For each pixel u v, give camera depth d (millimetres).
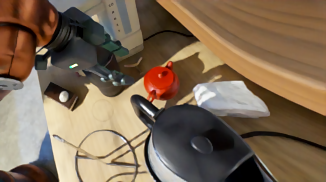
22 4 226
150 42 666
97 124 588
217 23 140
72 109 644
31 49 224
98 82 519
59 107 680
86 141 574
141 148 499
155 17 715
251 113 411
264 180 278
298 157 412
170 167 285
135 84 606
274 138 425
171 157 290
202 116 301
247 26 131
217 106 421
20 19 217
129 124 548
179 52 599
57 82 746
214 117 296
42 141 1587
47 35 259
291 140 422
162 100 516
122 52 426
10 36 211
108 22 552
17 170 1333
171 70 515
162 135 312
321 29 120
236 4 143
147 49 656
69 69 321
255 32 127
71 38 285
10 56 207
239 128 441
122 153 513
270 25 127
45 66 355
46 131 1622
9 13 217
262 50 120
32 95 1909
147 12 745
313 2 129
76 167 541
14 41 210
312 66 112
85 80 694
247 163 320
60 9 487
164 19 693
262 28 127
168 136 306
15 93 2028
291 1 132
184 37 619
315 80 109
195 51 577
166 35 653
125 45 611
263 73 119
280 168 408
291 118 436
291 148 417
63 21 277
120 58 654
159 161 313
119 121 564
